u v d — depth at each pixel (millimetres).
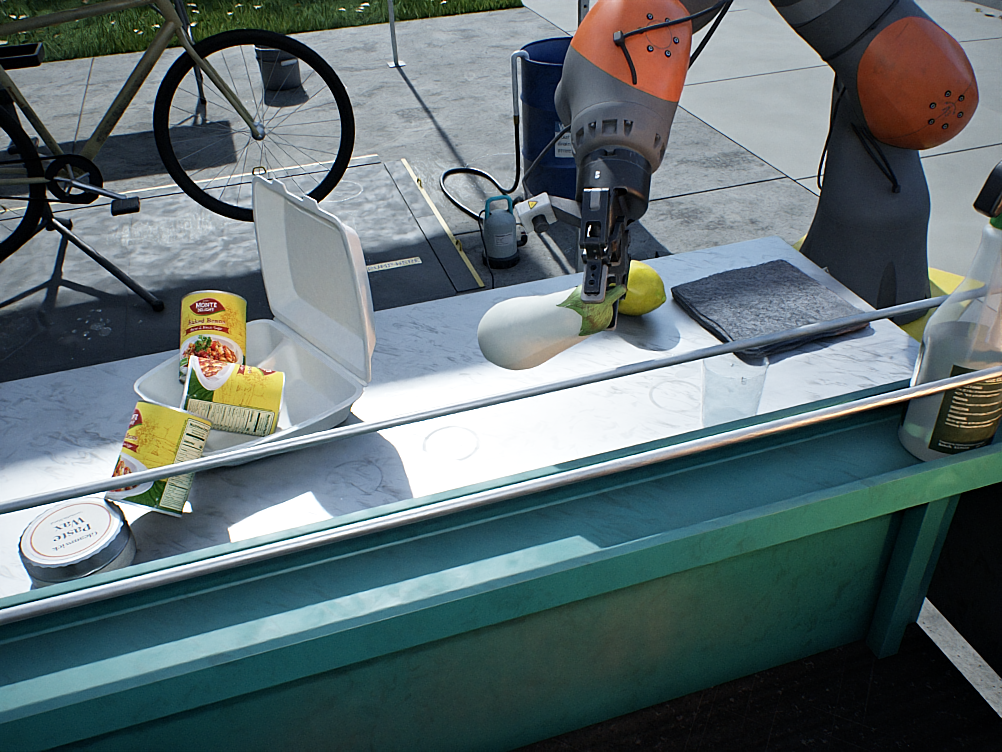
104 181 4066
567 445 992
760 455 911
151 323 3005
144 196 3891
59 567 810
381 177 3973
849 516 825
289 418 1048
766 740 1105
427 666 968
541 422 1027
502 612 747
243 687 700
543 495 855
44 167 4238
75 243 3260
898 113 1246
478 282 3144
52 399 1102
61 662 732
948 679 1166
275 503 932
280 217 1081
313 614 763
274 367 1090
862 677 1173
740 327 1150
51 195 3955
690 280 1286
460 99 4836
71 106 4994
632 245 3347
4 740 653
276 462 987
